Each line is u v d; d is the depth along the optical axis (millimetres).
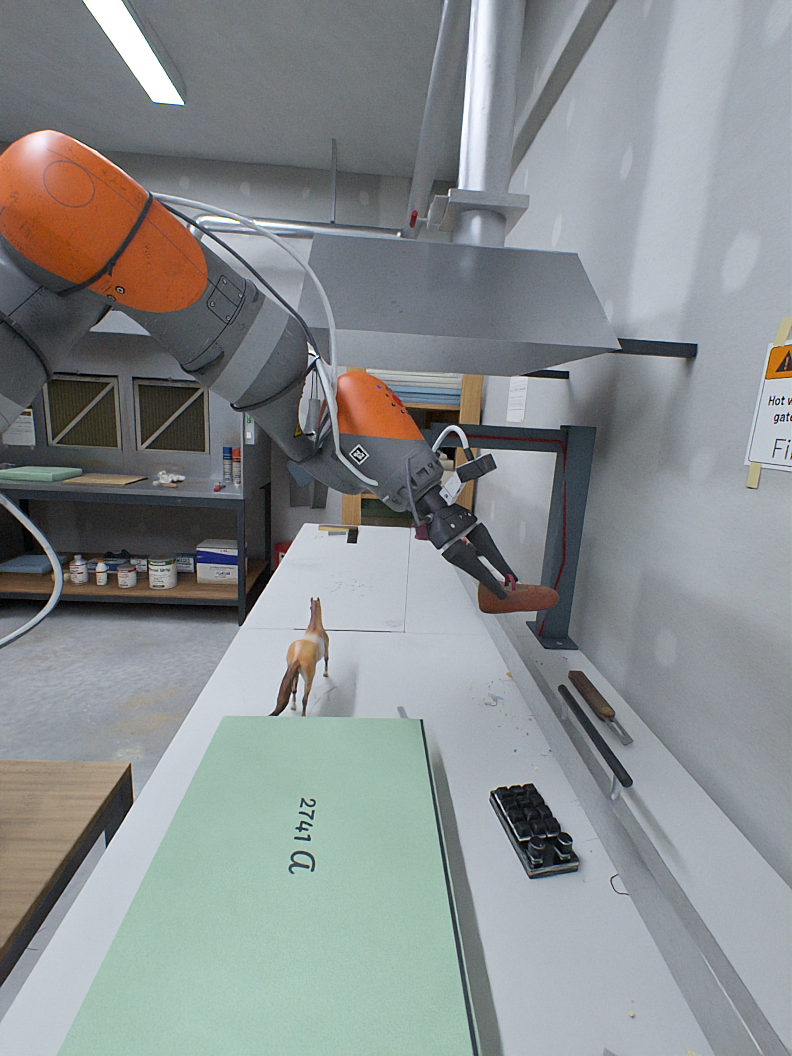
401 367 1307
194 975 394
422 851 518
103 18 2015
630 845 534
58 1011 406
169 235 477
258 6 2022
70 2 2057
